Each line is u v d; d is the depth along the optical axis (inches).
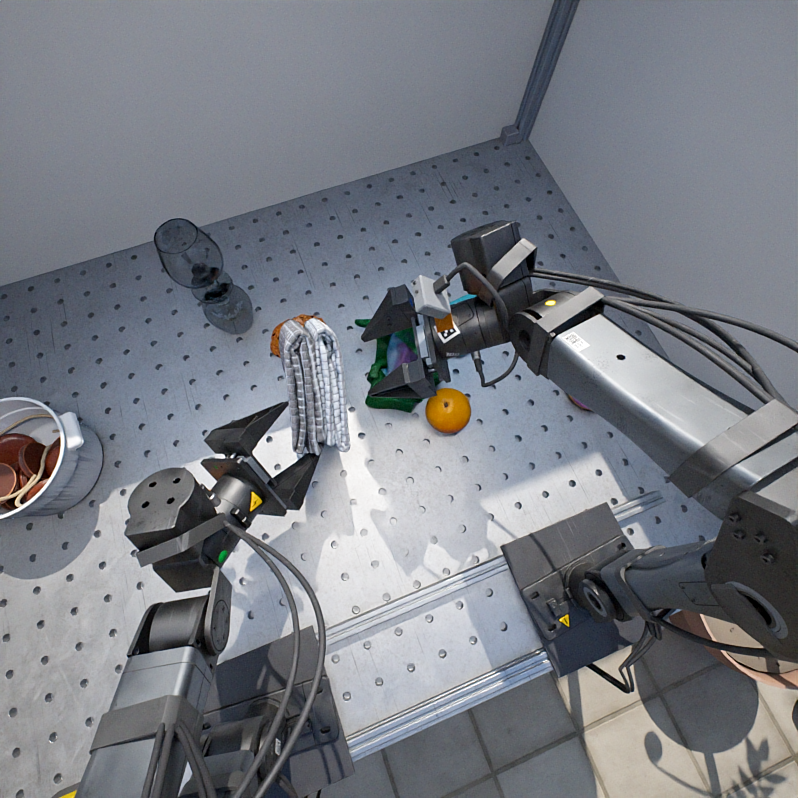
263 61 23.99
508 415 28.24
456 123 32.92
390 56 26.34
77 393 29.06
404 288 19.32
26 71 20.59
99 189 27.32
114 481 26.87
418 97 29.65
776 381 22.95
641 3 22.79
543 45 29.04
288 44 23.66
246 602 24.68
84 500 26.50
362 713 22.96
